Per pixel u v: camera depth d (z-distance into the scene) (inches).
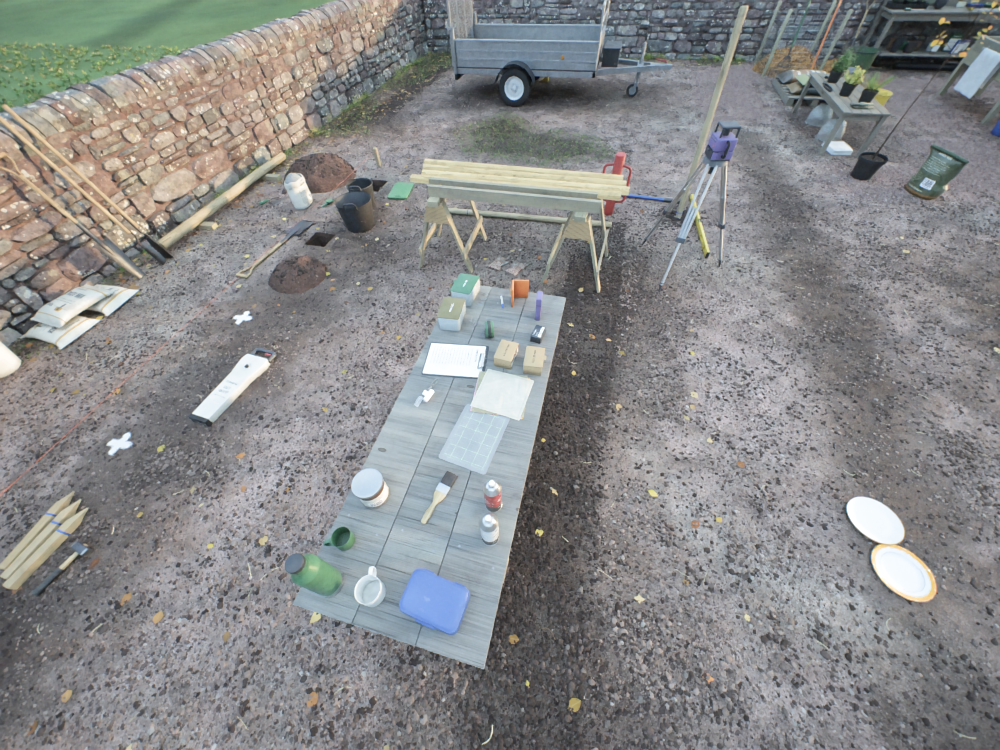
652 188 181.92
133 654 72.91
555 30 267.29
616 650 70.82
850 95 196.56
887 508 84.40
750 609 74.10
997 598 73.90
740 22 119.43
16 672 71.62
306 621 75.39
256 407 108.65
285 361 119.31
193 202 179.13
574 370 113.26
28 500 93.14
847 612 73.30
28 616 77.57
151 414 108.14
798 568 78.31
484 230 163.50
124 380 116.72
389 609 50.34
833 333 118.80
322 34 239.05
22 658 73.10
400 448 65.30
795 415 100.81
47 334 126.26
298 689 68.78
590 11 316.36
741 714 64.74
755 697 66.01
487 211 168.84
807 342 116.76
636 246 152.25
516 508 58.17
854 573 77.40
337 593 51.49
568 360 115.79
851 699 65.44
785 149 204.15
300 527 86.94
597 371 112.72
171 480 95.32
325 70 246.97
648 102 257.73
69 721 67.07
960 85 229.93
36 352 125.69
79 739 65.56
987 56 216.02
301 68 227.65
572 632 72.62
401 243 159.36
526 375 74.44
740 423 100.10
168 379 116.40
